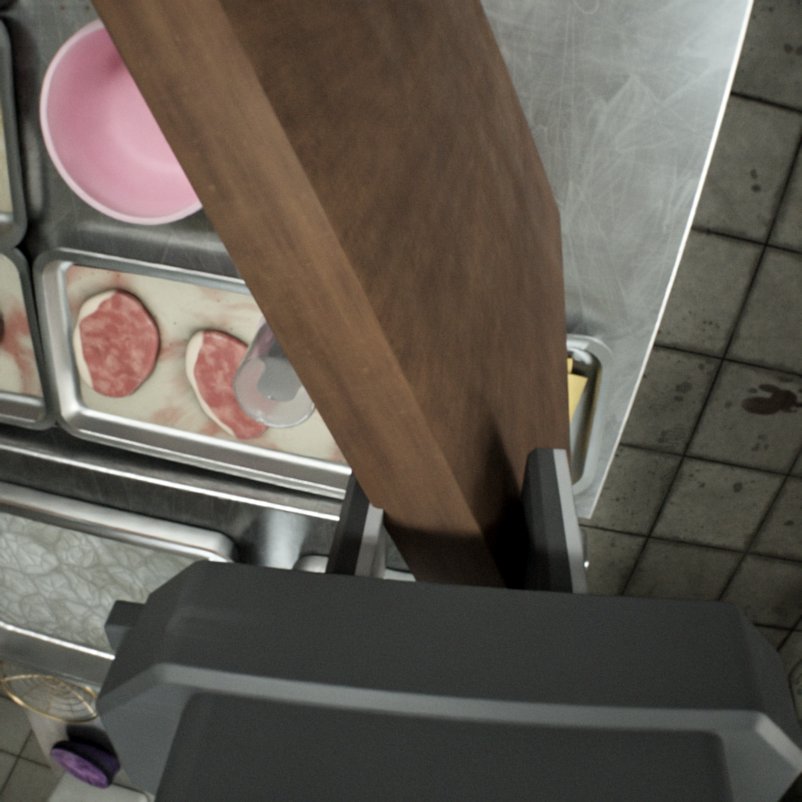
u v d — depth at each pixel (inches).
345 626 4.62
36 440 24.54
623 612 4.74
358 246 5.20
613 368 19.80
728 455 62.61
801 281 52.42
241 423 23.30
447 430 6.02
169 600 4.91
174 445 24.07
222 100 4.46
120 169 18.44
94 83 17.36
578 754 4.02
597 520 69.16
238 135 4.59
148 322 21.59
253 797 3.77
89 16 16.93
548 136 17.22
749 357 56.88
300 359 5.52
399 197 6.34
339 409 5.73
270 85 4.47
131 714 4.60
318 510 23.57
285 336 5.42
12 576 28.21
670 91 16.07
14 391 24.50
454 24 11.41
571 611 4.74
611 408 21.38
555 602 4.80
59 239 20.90
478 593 4.86
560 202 18.13
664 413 61.23
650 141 16.85
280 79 4.63
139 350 22.28
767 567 69.48
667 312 55.93
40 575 27.79
